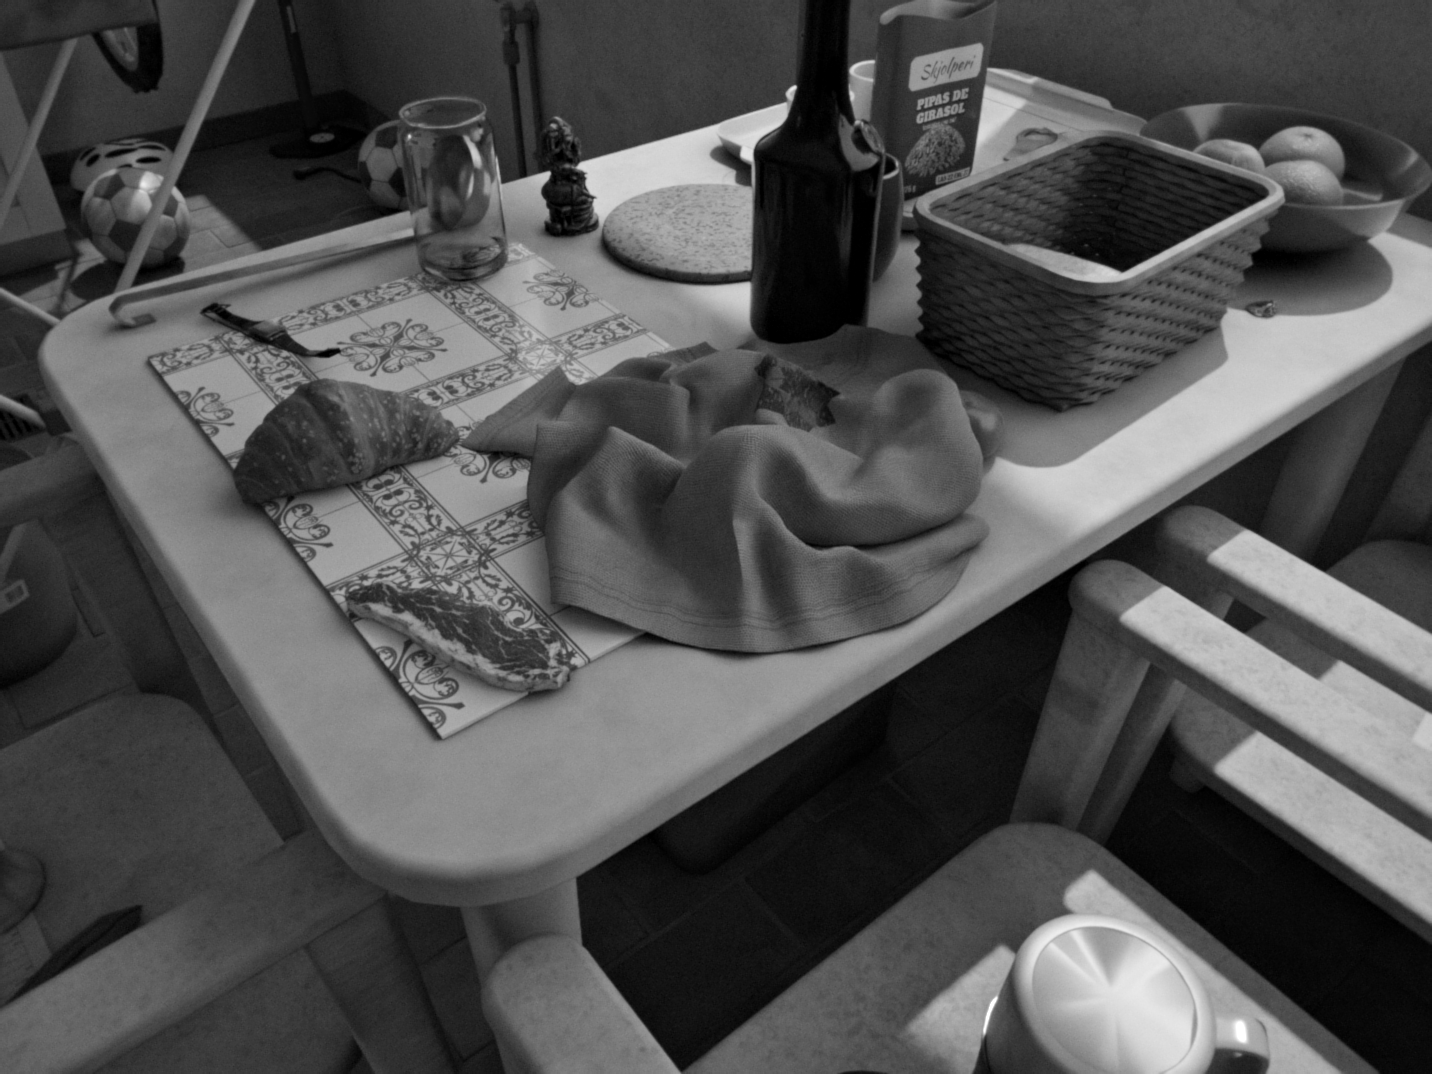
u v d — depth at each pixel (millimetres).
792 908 1349
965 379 856
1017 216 927
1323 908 1352
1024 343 809
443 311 925
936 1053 779
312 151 3100
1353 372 879
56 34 1400
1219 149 1012
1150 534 1601
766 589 657
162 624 1019
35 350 2319
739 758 594
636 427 768
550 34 2322
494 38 2507
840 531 687
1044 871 889
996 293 803
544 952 589
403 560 690
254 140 3198
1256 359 880
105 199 2438
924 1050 780
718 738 589
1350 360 881
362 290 952
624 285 968
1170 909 864
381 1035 704
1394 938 1322
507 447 764
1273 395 841
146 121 3025
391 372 854
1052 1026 710
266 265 960
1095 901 869
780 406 757
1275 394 842
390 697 609
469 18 2561
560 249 1020
